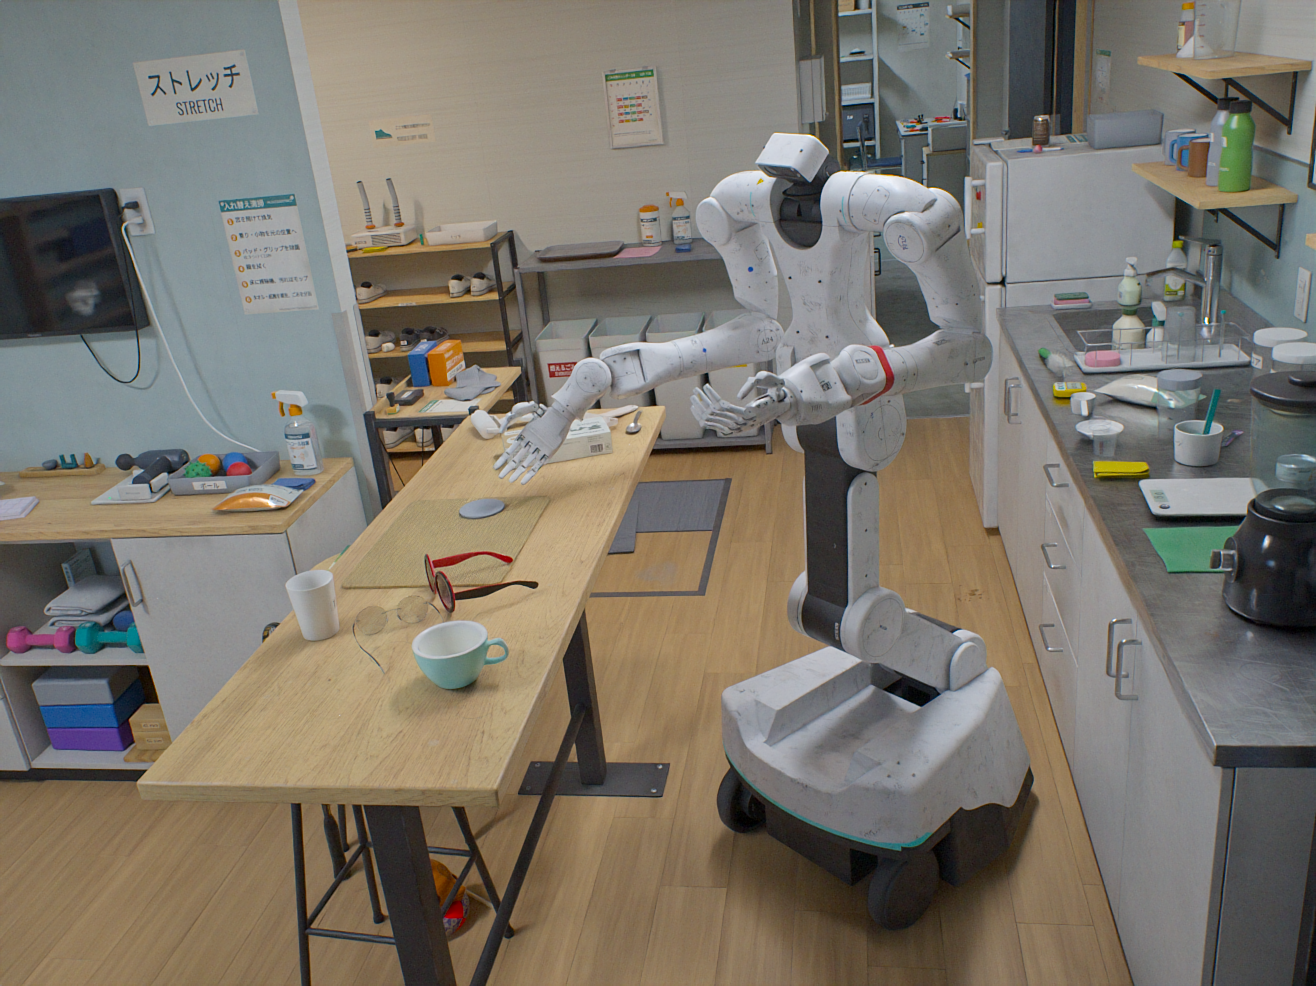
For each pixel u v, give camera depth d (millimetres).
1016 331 3424
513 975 2415
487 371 3452
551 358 5116
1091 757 2436
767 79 4869
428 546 2146
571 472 2440
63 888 2836
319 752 1553
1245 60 2829
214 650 2939
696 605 3850
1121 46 4458
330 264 2962
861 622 2318
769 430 5043
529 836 2433
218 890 2767
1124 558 2032
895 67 11180
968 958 2327
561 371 5135
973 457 4345
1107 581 2214
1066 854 2572
